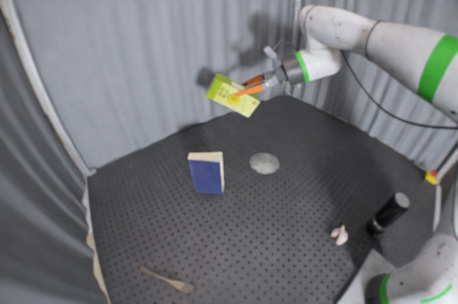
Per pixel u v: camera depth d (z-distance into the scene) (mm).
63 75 504
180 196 671
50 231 302
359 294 337
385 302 252
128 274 428
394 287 246
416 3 425
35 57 393
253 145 904
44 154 438
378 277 339
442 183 968
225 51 914
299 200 640
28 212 248
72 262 334
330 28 320
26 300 131
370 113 920
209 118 1101
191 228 567
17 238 187
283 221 577
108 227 548
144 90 762
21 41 314
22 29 302
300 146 890
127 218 585
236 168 783
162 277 422
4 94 250
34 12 311
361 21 255
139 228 557
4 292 105
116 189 689
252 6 835
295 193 666
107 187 696
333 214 578
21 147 300
